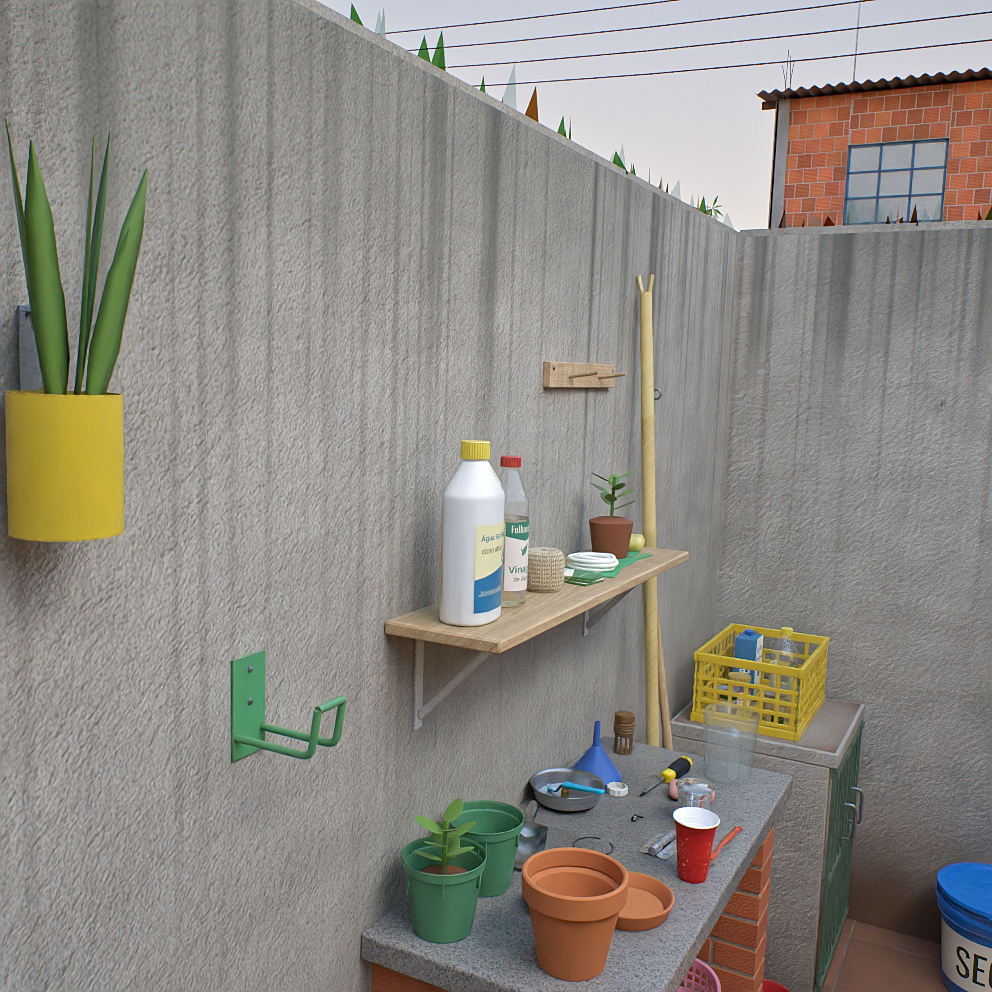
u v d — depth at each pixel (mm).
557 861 1511
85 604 1013
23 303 921
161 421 1080
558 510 2040
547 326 1916
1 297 900
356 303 1371
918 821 2975
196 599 1151
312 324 1292
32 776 975
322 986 1445
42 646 972
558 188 1905
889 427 2906
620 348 2267
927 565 2893
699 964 2143
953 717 2900
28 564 950
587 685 2271
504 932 1533
